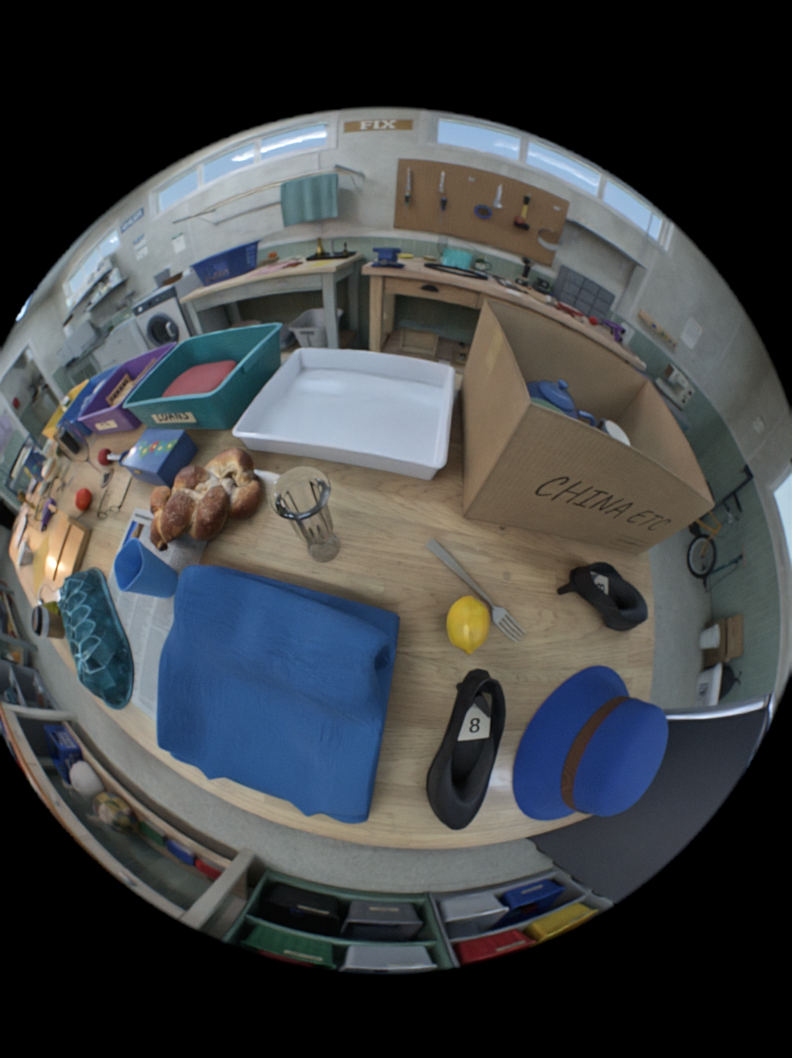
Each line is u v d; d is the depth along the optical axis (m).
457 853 0.672
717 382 0.637
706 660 0.953
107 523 0.367
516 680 0.308
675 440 0.267
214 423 0.431
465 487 0.398
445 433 0.396
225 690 0.269
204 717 0.250
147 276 0.904
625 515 0.291
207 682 0.268
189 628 0.253
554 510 0.329
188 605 0.256
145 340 1.289
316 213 0.761
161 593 0.298
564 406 0.349
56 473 0.413
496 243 0.879
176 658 0.254
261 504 0.393
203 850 0.444
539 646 0.326
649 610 0.343
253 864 0.547
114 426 0.438
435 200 0.662
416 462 0.371
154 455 0.358
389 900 0.454
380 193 0.658
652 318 0.742
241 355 0.523
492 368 0.294
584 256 0.670
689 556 1.315
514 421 0.225
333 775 0.228
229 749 0.243
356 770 0.222
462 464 0.436
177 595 0.255
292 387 0.498
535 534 0.392
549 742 0.244
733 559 0.880
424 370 0.497
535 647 0.325
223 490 0.337
